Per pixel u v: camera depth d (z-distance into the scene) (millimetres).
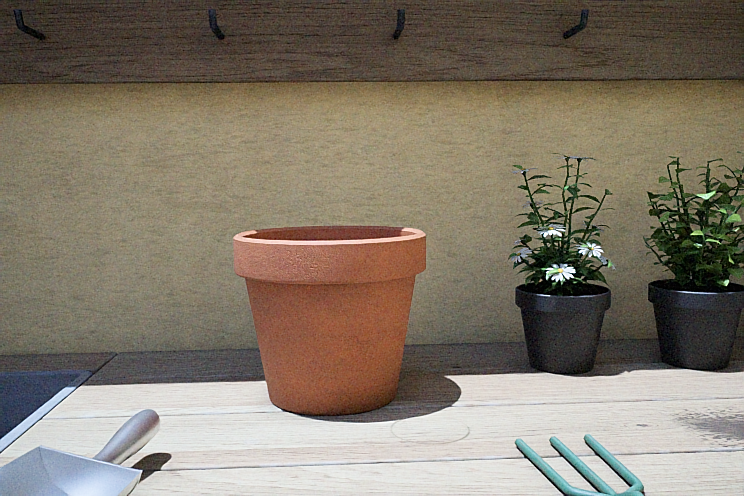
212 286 864
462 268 879
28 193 841
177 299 864
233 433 583
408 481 488
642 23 829
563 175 873
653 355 812
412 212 868
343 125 852
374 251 586
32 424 616
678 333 752
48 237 847
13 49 794
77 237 849
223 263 862
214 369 777
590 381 715
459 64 823
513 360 799
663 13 829
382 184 862
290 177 856
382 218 867
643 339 890
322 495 468
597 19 826
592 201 879
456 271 879
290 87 844
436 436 571
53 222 846
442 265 877
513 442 556
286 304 601
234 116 844
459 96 856
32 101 830
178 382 730
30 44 795
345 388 615
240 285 866
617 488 473
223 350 861
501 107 861
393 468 510
